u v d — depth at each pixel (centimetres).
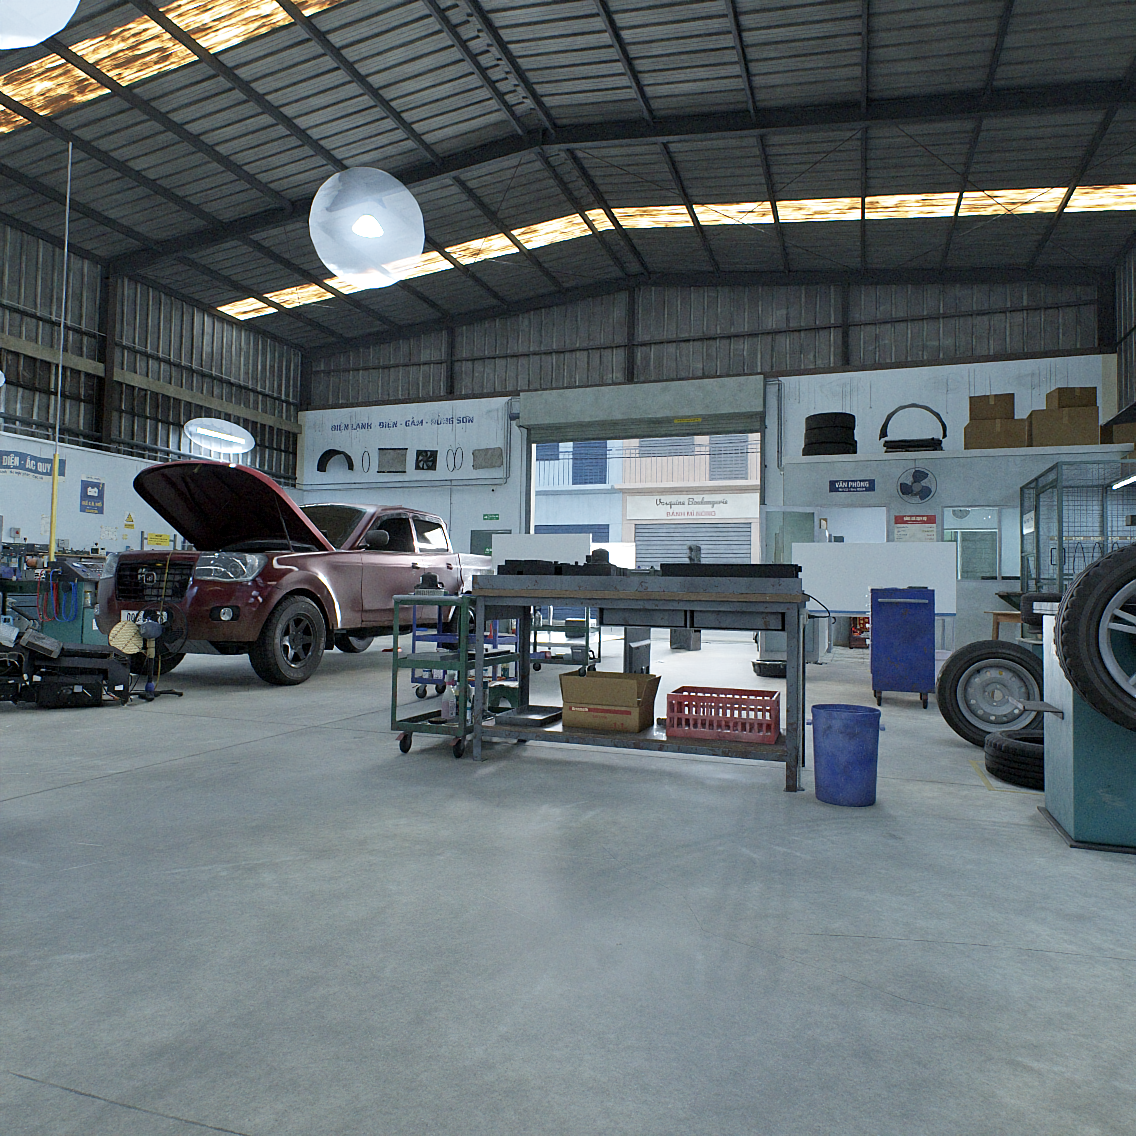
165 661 751.5
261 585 655.0
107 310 1305.2
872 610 626.1
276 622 666.2
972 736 453.4
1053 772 308.9
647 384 1450.9
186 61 884.8
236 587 644.2
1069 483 920.7
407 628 962.8
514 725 401.2
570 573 392.3
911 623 616.1
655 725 409.0
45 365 1223.0
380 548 918.9
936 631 993.7
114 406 1336.4
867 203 1154.7
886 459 1020.1
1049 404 1000.5
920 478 975.8
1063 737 294.0
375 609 806.0
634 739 373.5
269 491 702.1
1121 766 275.5
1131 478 837.1
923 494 973.7
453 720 444.9
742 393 1392.0
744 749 356.3
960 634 984.5
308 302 1543.2
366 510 840.4
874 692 675.3
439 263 1420.8
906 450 1033.2
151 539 1375.3
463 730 399.6
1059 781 299.6
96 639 867.2
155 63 883.8
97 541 1277.8
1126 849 272.4
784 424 1401.0
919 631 614.0
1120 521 933.1
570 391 1501.1
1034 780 358.7
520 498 1573.7
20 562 1141.5
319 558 728.2
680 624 373.9
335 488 1716.8
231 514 766.7
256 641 662.3
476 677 401.9
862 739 325.6
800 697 353.3
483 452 1604.3
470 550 1607.5
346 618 765.3
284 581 673.3
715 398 1407.6
